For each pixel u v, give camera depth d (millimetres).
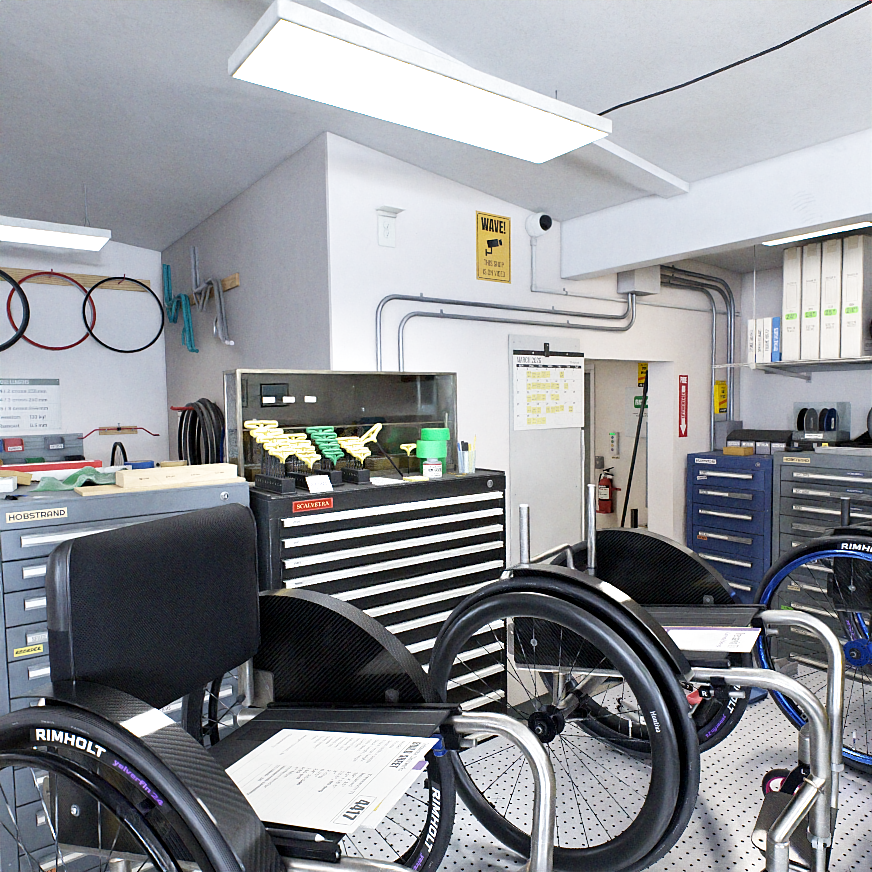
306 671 1144
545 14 1948
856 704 2005
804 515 3836
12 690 1867
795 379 4551
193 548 996
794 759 1709
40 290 4542
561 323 3678
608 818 1482
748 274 4781
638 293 4009
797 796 1124
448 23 2026
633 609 1211
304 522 2223
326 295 2860
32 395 4536
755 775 1640
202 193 3672
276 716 1104
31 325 4519
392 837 1429
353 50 1701
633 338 4100
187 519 1011
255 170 3288
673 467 4410
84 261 4695
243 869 666
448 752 1084
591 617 1219
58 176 3593
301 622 1141
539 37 2058
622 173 2889
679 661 1170
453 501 2605
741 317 4839
